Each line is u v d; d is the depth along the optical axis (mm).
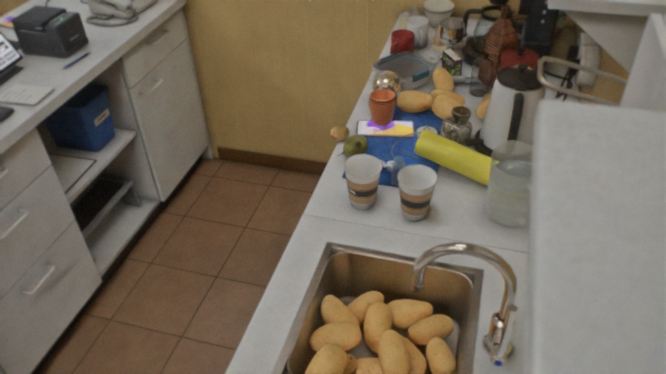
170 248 2581
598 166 335
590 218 302
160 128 2544
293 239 1321
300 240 1318
